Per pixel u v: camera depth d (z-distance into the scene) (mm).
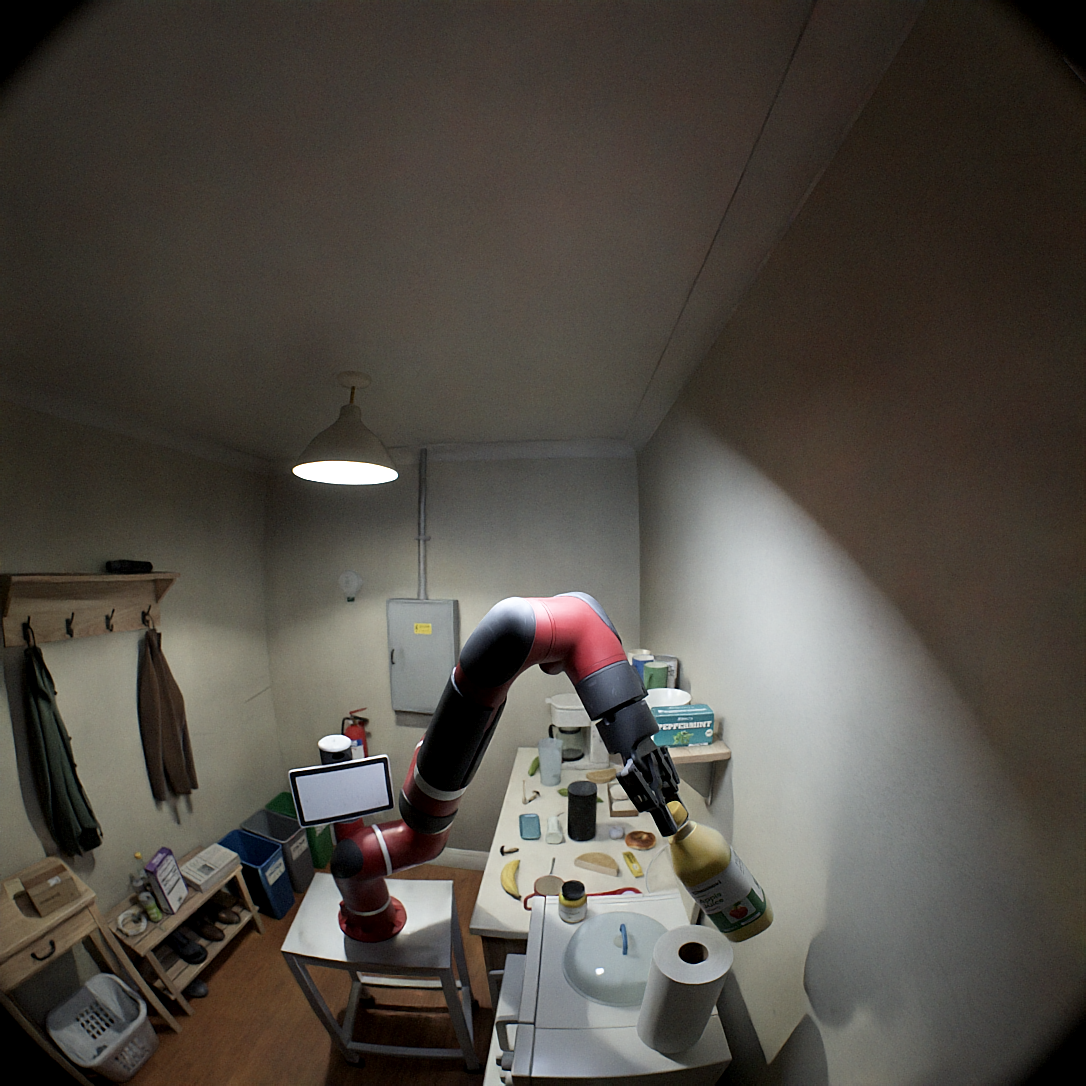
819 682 481
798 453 546
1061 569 140
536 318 907
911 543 318
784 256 487
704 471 1001
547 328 955
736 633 798
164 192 309
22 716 532
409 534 2058
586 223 583
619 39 234
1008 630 189
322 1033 692
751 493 727
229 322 730
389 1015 878
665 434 1401
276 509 2105
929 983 126
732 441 806
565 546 2017
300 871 1541
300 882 1513
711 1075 254
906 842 250
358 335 916
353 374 1117
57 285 338
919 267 239
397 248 618
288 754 2055
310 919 748
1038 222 90
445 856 1973
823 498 486
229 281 589
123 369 758
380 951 696
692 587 1123
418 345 1007
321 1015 590
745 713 722
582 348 1061
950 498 261
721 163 414
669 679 1177
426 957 704
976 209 144
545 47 250
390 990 1016
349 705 2044
